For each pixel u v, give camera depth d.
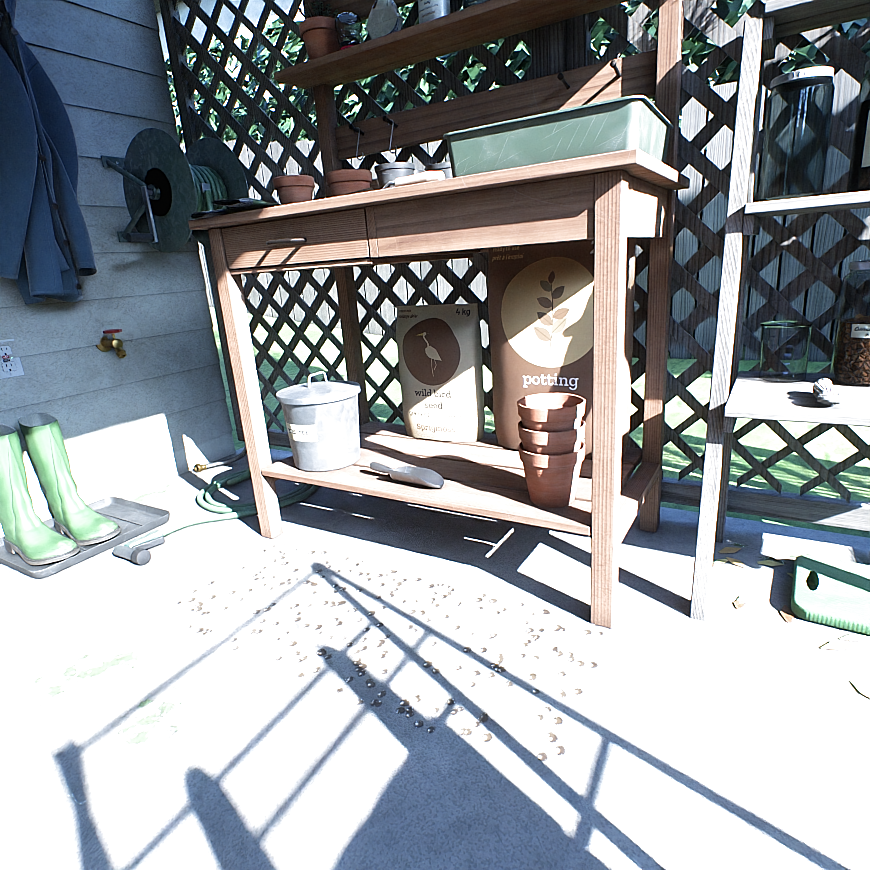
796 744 0.852
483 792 0.812
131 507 1.927
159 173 1.806
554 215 0.974
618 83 1.287
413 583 1.358
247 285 2.174
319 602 1.308
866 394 1.066
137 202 1.901
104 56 1.864
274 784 0.849
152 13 1.988
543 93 1.375
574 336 1.389
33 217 1.602
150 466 2.140
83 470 1.927
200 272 2.243
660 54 1.208
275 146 5.104
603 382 1.007
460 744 0.895
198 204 1.877
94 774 0.889
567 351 1.408
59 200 1.677
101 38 1.853
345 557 1.504
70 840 0.786
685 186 1.245
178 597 1.372
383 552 1.516
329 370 2.069
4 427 1.643
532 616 1.201
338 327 5.322
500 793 0.808
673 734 0.885
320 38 1.512
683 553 1.403
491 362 1.561
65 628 1.279
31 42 1.686
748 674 0.996
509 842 0.740
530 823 0.762
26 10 1.671
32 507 1.630
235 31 1.869
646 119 1.003
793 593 1.171
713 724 0.898
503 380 1.530
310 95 1.791
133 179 1.844
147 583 1.446
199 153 1.979
